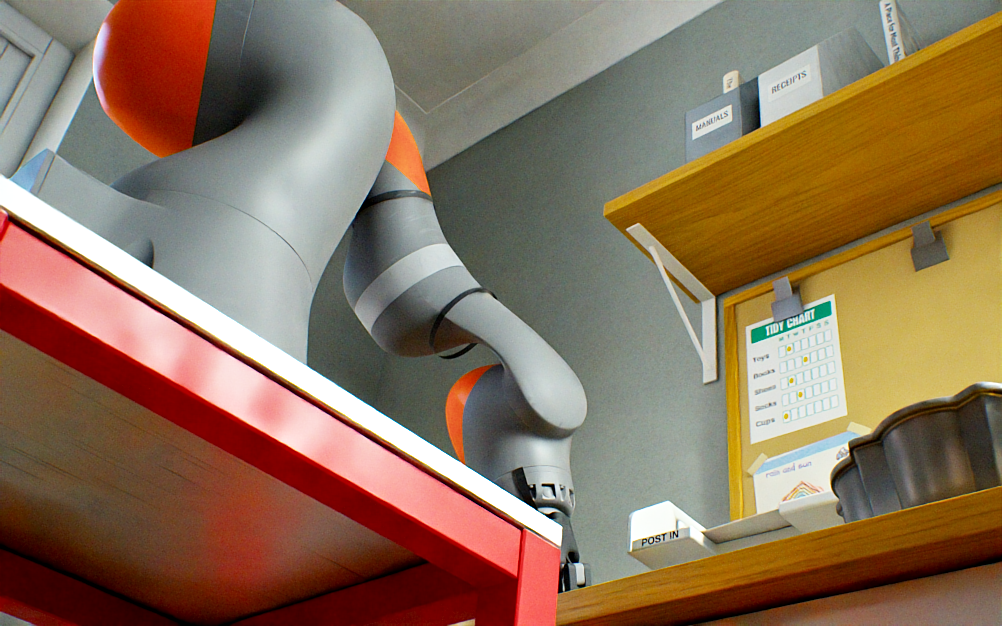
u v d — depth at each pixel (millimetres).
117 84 833
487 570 638
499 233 2322
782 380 1581
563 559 1088
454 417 1205
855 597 659
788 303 1638
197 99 821
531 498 1115
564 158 2306
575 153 2287
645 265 1943
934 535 614
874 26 1868
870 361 1496
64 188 667
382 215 1233
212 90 819
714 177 1566
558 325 2020
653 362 1799
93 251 498
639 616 737
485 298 1213
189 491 670
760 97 1554
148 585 800
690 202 1611
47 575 782
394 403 2250
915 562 633
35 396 596
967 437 691
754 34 2086
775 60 2001
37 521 729
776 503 1476
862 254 1601
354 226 1262
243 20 822
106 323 492
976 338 1404
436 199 2587
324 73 819
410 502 598
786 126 1480
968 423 692
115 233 675
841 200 1577
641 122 2185
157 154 887
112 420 609
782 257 1687
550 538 677
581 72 2427
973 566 630
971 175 1513
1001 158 1483
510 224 2312
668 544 1111
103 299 495
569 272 2083
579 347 1947
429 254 1223
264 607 811
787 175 1548
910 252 1533
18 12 2146
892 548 626
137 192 713
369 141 838
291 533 703
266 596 794
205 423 533
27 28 2150
